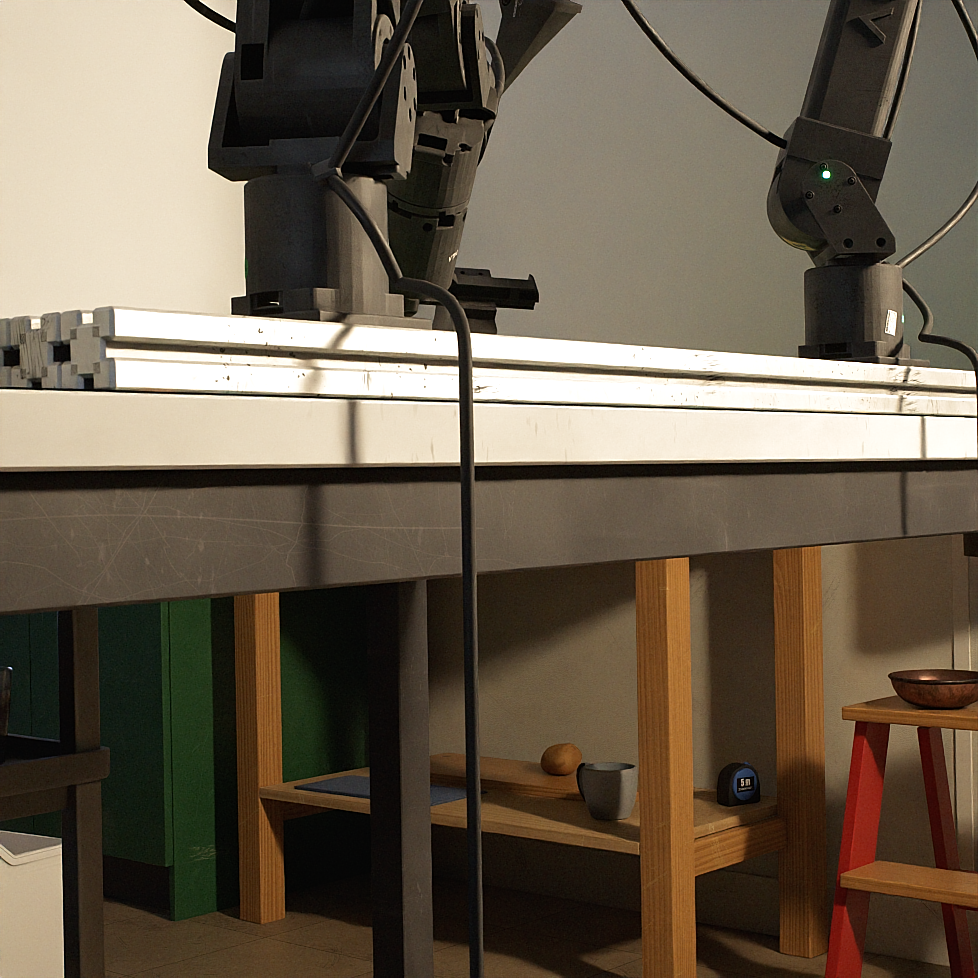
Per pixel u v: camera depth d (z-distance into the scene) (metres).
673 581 2.699
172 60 1.758
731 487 0.941
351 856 3.662
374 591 1.936
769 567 3.147
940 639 2.937
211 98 1.797
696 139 1.737
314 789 3.224
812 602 3.002
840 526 1.031
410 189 1.054
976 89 1.555
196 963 3.028
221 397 0.655
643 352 0.884
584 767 2.930
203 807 3.370
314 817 3.585
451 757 3.474
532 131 1.864
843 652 3.054
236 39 0.771
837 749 3.064
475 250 1.915
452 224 1.078
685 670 2.720
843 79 1.117
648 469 0.883
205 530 0.661
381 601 1.930
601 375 0.866
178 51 1.765
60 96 1.655
